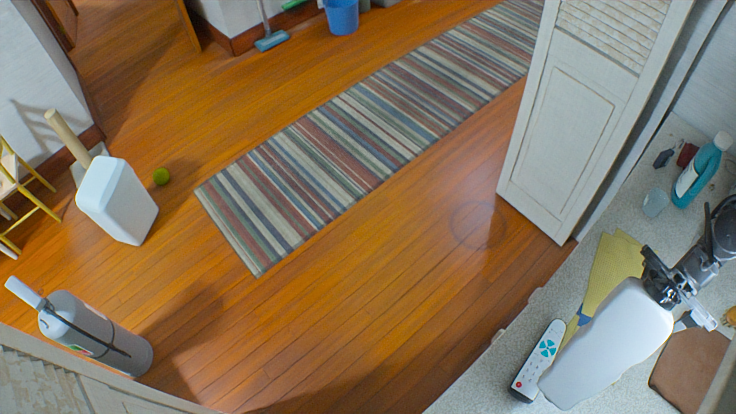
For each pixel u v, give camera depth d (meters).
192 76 2.913
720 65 0.937
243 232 2.069
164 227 2.124
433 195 2.131
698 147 1.040
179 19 3.515
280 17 3.039
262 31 3.007
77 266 2.003
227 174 2.303
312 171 2.271
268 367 1.667
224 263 1.976
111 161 1.808
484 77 2.652
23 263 2.028
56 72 2.050
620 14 1.019
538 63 1.396
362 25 3.118
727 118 1.002
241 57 2.991
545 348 0.767
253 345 1.727
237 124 2.547
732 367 0.273
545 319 0.824
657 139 1.098
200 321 1.801
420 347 1.684
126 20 3.707
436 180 2.185
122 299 1.877
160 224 2.137
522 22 3.052
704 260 0.420
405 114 2.483
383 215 2.081
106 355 1.397
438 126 2.408
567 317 0.821
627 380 0.720
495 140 2.325
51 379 0.584
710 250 0.378
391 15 3.184
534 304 0.847
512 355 0.787
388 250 1.965
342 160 2.302
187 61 3.047
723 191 0.967
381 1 3.232
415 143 2.341
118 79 3.034
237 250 2.009
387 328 1.743
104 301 1.872
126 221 1.896
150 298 1.878
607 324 0.494
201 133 2.530
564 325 0.790
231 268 1.957
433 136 2.364
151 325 1.793
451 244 1.960
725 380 0.268
